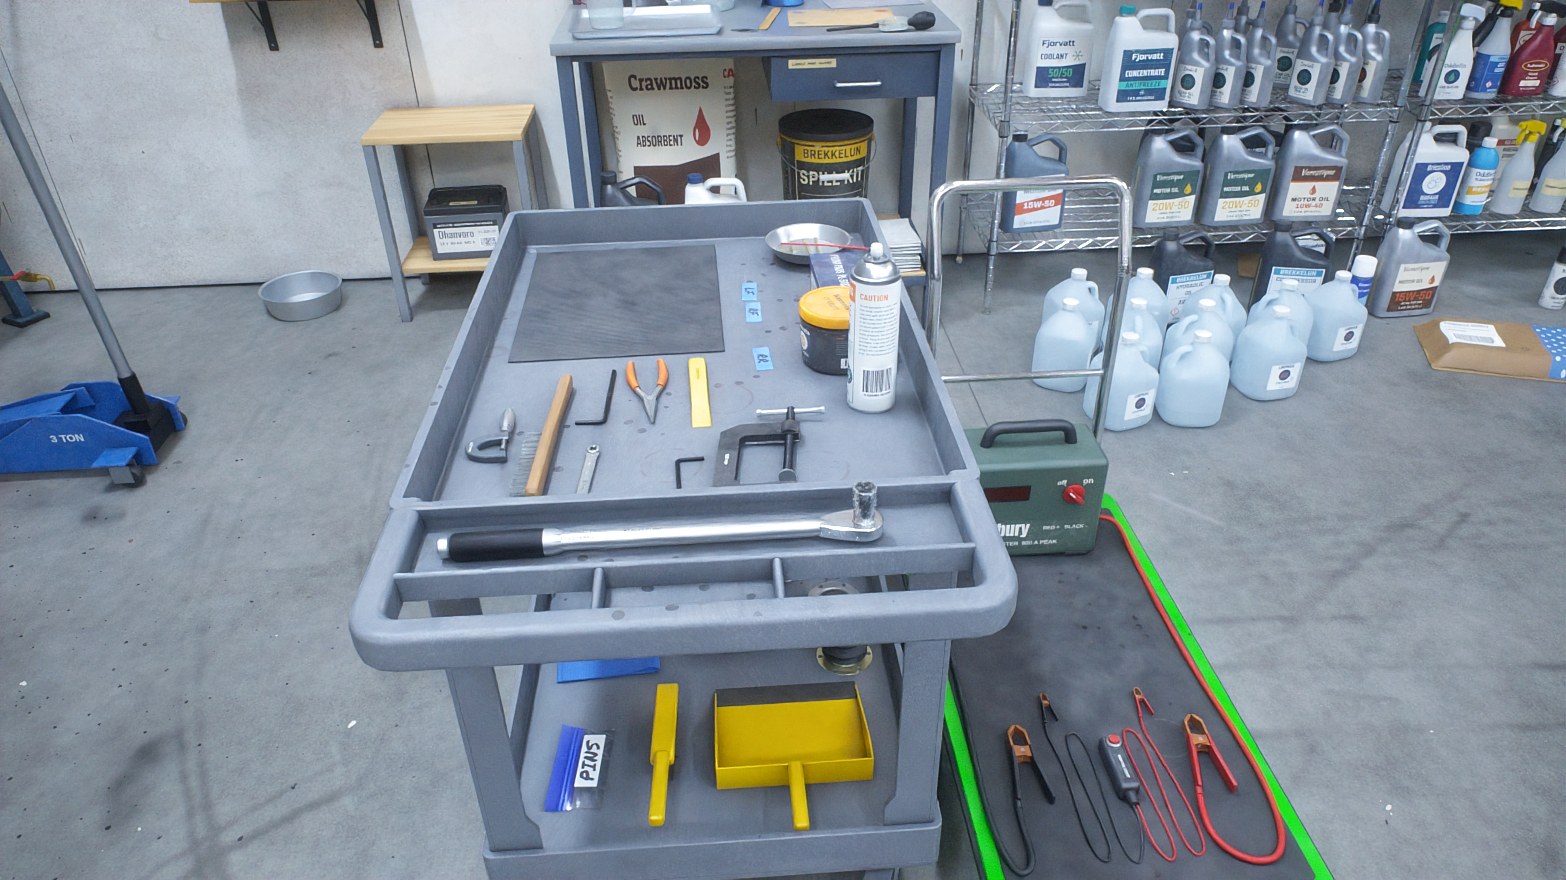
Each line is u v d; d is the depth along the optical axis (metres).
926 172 3.686
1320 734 1.956
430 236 3.404
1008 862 1.534
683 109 3.324
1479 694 2.033
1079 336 2.928
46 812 1.857
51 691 2.102
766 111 3.538
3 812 1.859
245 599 2.325
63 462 2.708
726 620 1.002
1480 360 3.078
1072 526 2.094
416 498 1.174
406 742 1.975
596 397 1.485
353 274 3.748
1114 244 3.877
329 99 3.427
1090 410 2.873
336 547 2.475
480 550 1.110
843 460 1.341
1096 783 1.660
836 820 1.600
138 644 2.211
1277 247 3.265
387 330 3.432
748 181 3.661
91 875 1.749
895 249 3.219
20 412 2.736
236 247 3.668
